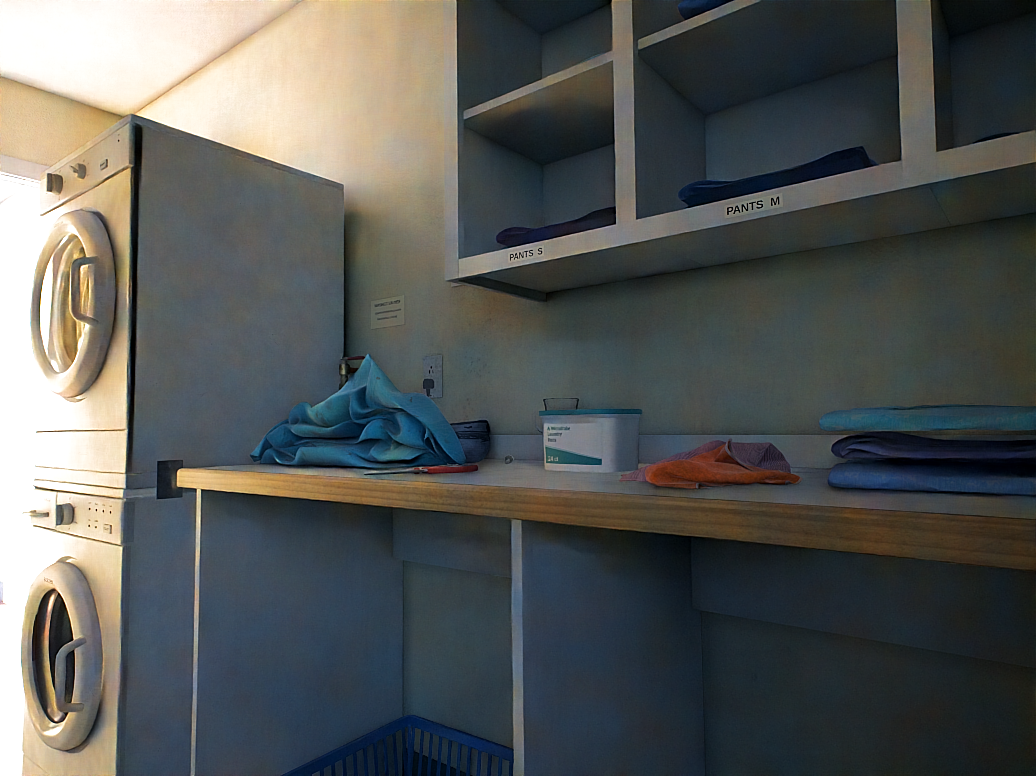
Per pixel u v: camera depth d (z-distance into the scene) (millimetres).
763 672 1281
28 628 1768
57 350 1855
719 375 1356
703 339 1380
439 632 1810
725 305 1354
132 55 2656
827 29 1095
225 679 1494
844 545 634
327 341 1979
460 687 1756
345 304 2117
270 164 1859
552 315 1618
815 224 1099
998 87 1085
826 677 1213
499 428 1708
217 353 1717
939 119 982
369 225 2058
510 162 1546
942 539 586
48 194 1894
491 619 1700
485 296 1754
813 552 1196
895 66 1176
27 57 2670
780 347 1284
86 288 1931
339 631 1731
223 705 1488
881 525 616
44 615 1797
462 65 1398
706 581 1315
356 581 1779
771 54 1165
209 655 1469
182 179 1669
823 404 1233
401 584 1899
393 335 1971
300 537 1655
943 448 796
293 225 1907
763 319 1306
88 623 1564
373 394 1399
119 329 1582
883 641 1125
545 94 1293
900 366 1159
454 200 1375
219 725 1480
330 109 2203
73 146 3003
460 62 1394
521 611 916
